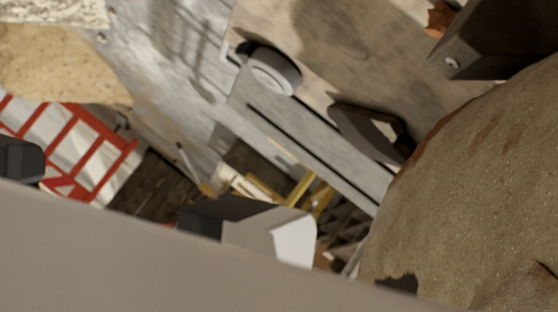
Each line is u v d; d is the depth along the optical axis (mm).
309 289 72
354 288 74
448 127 488
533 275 279
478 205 353
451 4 696
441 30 686
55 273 68
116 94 7251
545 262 277
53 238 76
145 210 8739
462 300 350
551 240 277
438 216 399
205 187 8057
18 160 152
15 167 152
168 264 74
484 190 352
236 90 1856
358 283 77
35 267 69
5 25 6828
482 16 504
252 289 70
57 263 71
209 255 77
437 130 519
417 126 979
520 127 345
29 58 6871
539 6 511
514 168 330
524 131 339
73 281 67
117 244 77
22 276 67
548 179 291
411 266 427
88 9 5311
